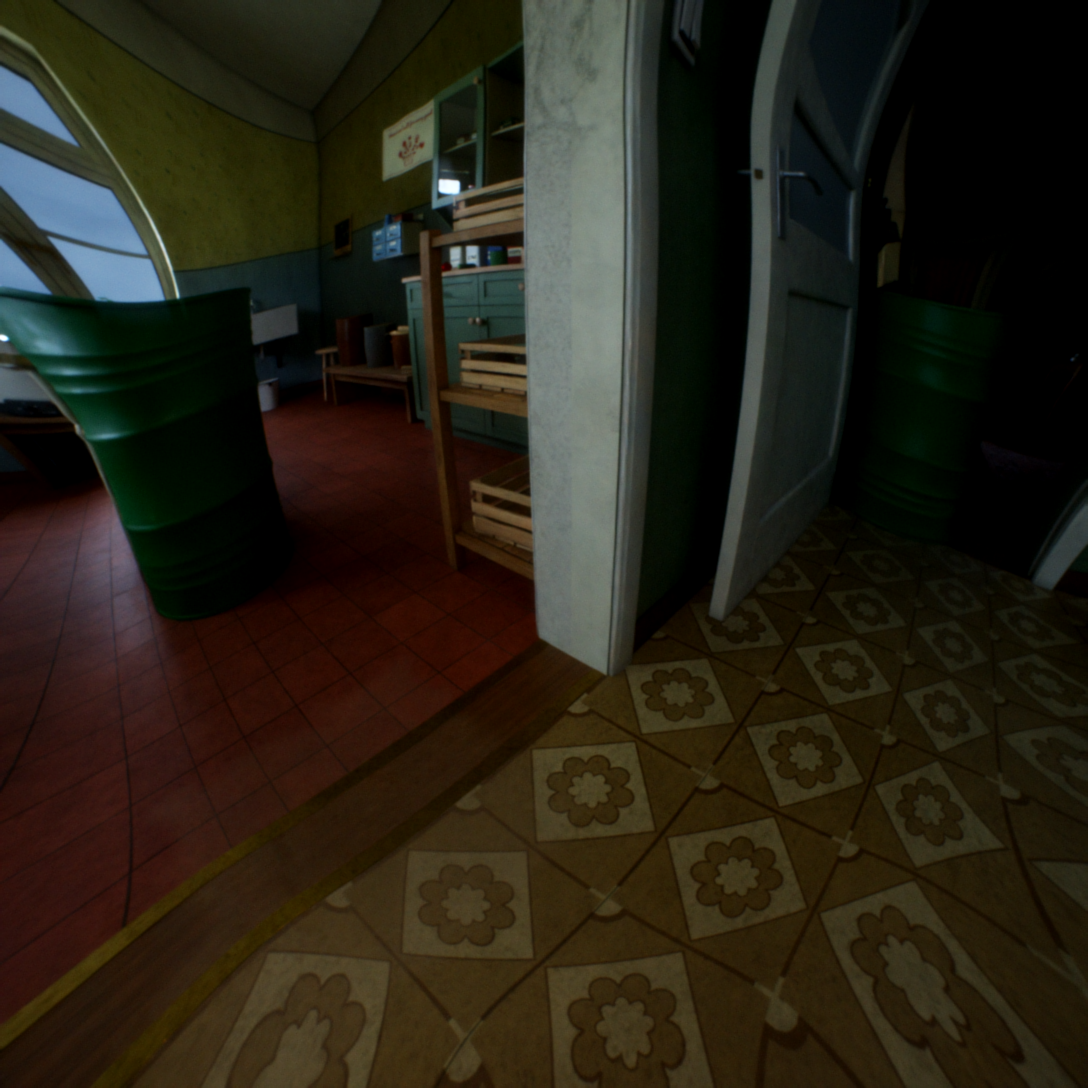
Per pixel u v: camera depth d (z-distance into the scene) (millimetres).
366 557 1489
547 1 512
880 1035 432
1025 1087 427
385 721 930
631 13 459
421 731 911
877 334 1454
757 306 839
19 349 801
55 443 2499
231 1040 432
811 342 1133
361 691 999
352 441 2579
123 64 2368
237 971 472
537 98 584
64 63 2276
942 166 3889
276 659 1068
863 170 1139
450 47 1932
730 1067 408
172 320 835
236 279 3108
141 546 1046
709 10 577
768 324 847
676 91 582
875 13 828
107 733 779
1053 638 1035
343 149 2874
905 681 975
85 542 1617
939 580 1339
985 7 2457
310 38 2342
